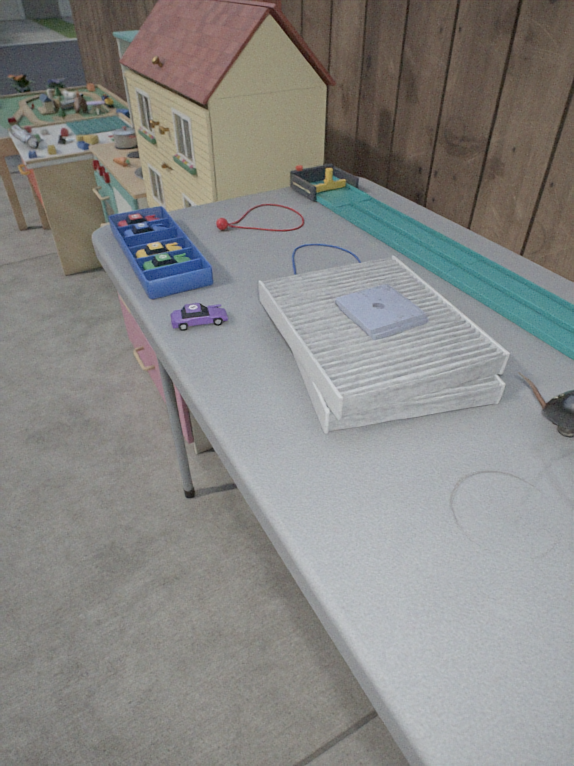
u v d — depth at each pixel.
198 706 0.985
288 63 1.006
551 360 0.623
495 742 0.320
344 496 0.469
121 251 0.856
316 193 1.042
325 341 0.561
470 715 0.332
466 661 0.358
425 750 0.319
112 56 3.191
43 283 2.265
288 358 0.628
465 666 0.355
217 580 1.188
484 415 0.550
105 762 0.913
